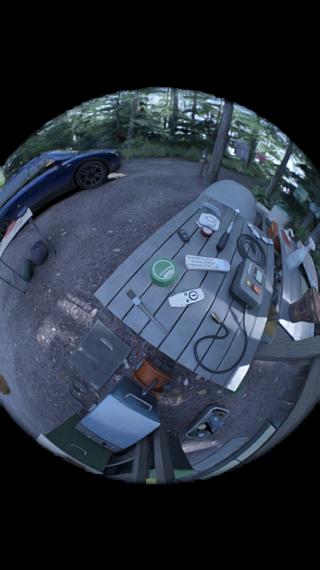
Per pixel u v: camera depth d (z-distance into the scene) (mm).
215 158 1519
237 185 1083
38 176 862
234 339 350
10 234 567
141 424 396
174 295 385
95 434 302
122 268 430
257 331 360
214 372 301
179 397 782
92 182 1850
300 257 364
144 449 281
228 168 4291
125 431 357
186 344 344
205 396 780
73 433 242
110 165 1680
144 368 706
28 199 1088
